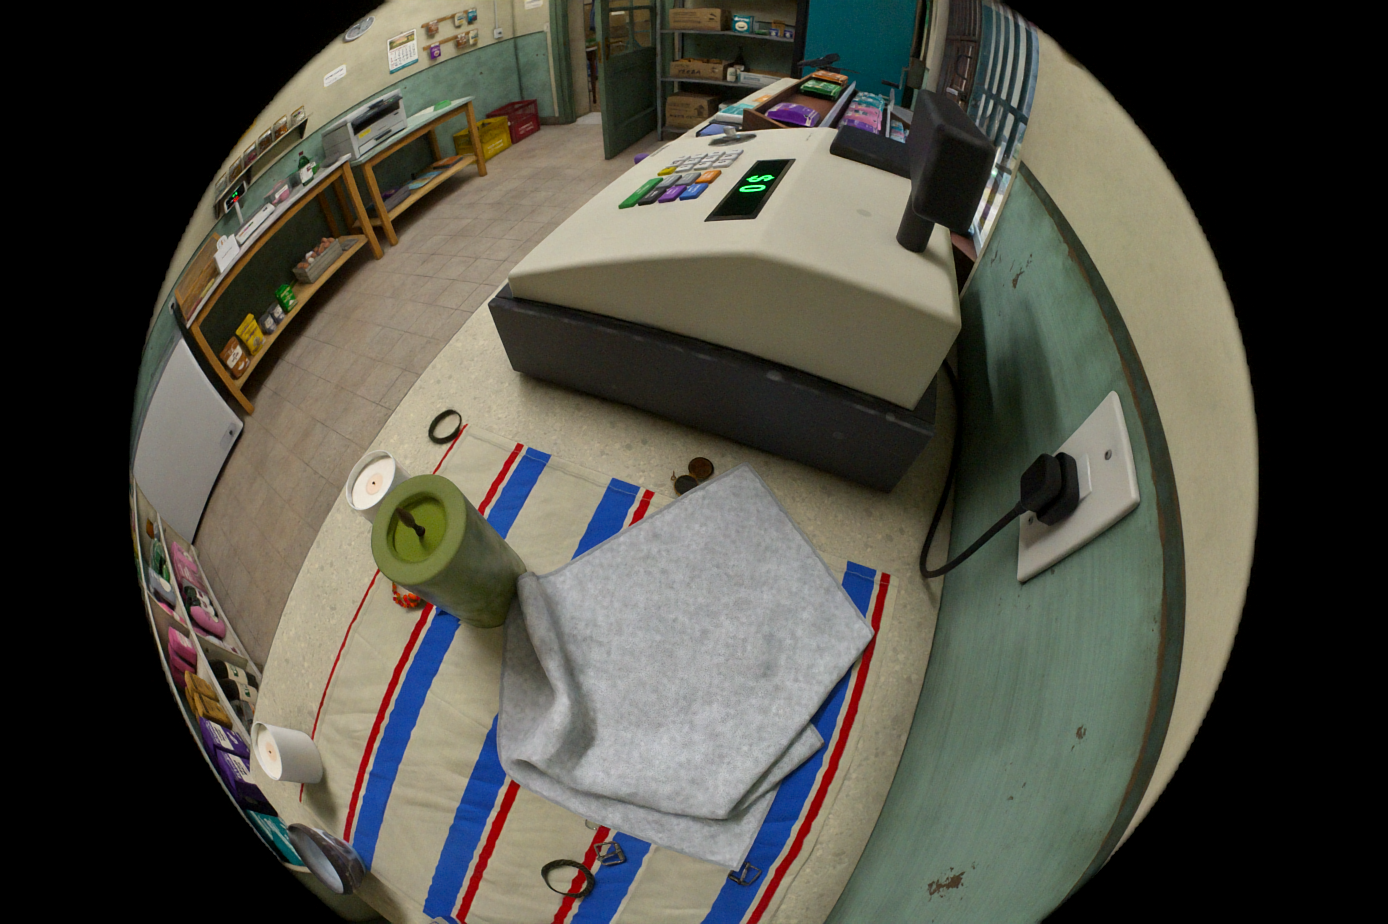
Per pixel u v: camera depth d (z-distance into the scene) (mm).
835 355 302
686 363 351
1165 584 100
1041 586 210
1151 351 132
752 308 296
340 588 340
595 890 230
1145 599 112
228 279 1088
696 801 259
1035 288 296
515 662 321
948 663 292
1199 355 85
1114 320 171
